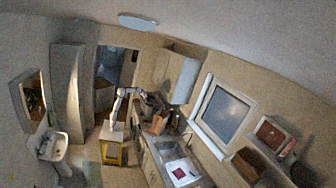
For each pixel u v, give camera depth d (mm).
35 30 653
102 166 1764
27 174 443
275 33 185
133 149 2410
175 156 1707
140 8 422
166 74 1930
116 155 1877
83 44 1509
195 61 1579
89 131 2386
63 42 1348
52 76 1263
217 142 1424
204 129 1664
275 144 620
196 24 461
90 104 2231
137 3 355
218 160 1199
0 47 230
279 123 709
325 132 303
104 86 3004
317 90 300
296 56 209
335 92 133
